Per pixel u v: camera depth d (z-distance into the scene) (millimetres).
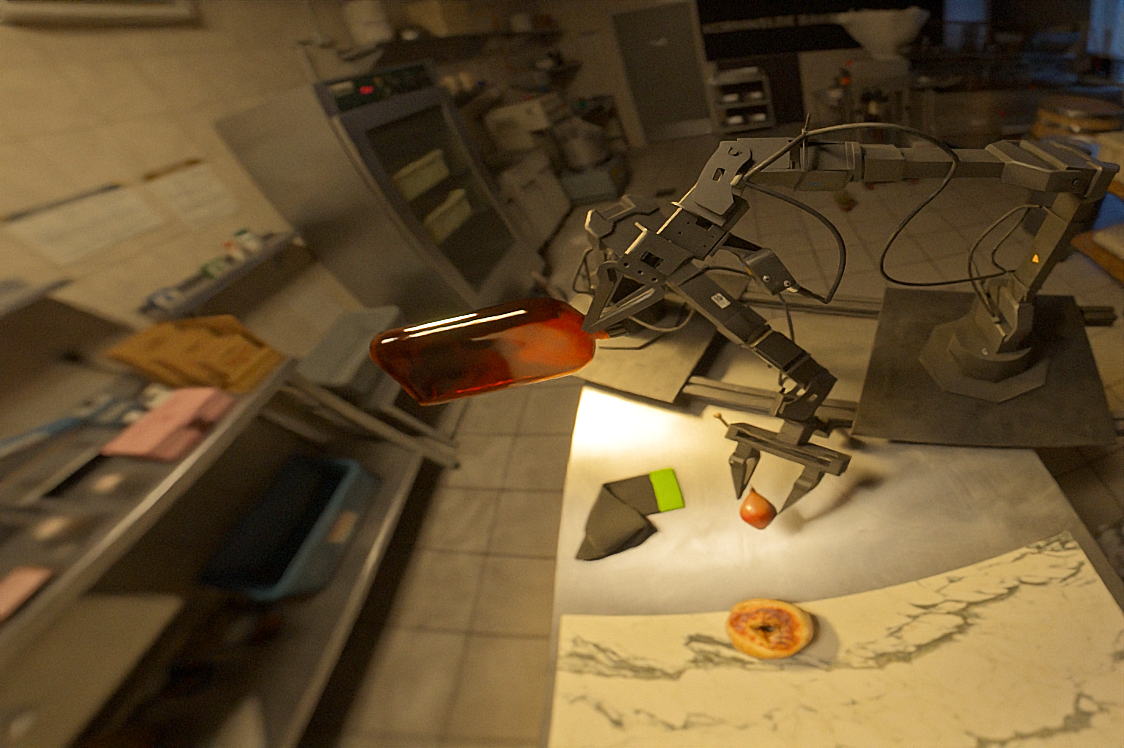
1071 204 420
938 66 3458
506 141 2700
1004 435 473
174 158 495
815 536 378
